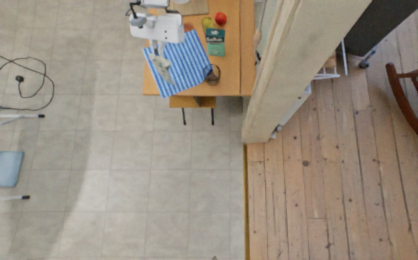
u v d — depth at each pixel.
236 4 1.452
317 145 2.020
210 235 1.875
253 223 1.891
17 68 2.203
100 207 1.930
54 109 2.114
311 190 1.941
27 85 2.166
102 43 2.251
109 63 2.205
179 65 1.368
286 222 1.890
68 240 1.879
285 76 0.905
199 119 2.080
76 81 2.170
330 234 1.868
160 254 1.850
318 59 0.794
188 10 1.431
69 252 1.860
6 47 2.247
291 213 1.905
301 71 0.869
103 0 2.354
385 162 1.983
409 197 1.922
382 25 1.687
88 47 2.243
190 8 1.434
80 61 2.213
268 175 1.970
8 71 2.196
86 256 1.852
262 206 1.918
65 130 2.072
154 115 2.093
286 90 1.023
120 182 1.971
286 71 0.869
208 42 1.267
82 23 2.300
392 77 2.009
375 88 2.125
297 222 1.890
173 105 1.632
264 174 1.972
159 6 0.784
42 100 2.134
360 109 2.084
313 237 1.864
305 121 2.066
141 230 1.889
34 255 1.861
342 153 2.003
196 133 2.053
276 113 1.305
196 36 1.406
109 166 2.000
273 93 1.052
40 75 2.187
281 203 1.921
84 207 1.931
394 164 1.979
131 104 2.117
